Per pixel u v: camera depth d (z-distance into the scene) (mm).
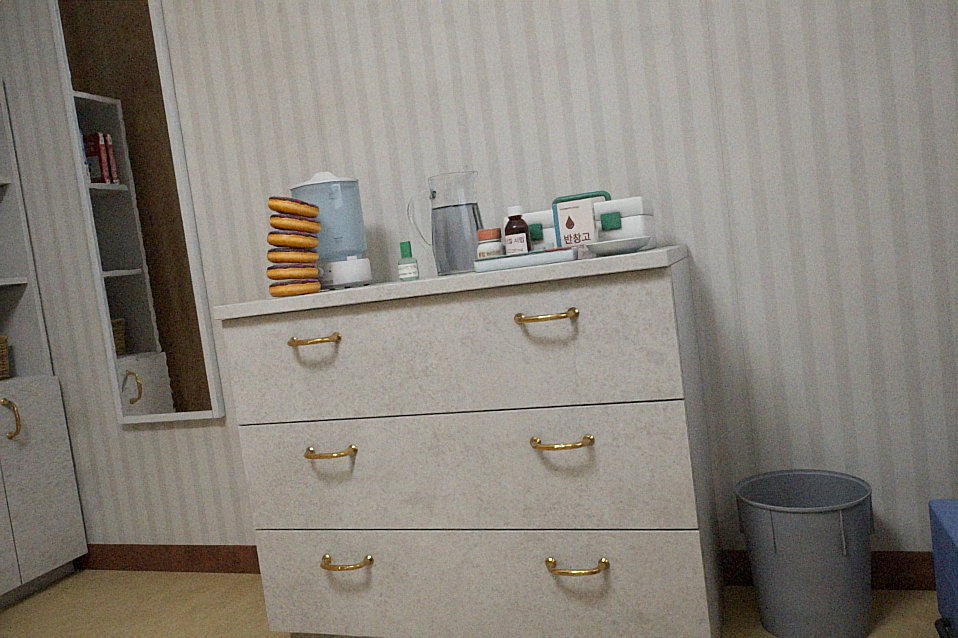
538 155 1745
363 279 1691
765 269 1607
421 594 1497
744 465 1666
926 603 1514
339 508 1540
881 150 1509
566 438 1359
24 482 2166
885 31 1484
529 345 1363
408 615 1512
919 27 1464
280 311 1512
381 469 1496
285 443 1567
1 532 2088
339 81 1897
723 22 1581
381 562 1520
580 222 1385
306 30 1912
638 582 1343
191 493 2204
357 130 1895
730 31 1578
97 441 2307
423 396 1447
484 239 1437
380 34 1845
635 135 1667
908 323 1526
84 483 2344
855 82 1511
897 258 1520
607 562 1355
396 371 1461
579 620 1389
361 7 1854
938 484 1540
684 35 1610
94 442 2311
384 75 1854
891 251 1522
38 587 2253
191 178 2082
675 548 1314
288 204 1537
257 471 1599
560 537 1384
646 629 1348
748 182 1599
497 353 1386
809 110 1545
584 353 1331
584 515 1364
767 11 1551
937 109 1469
